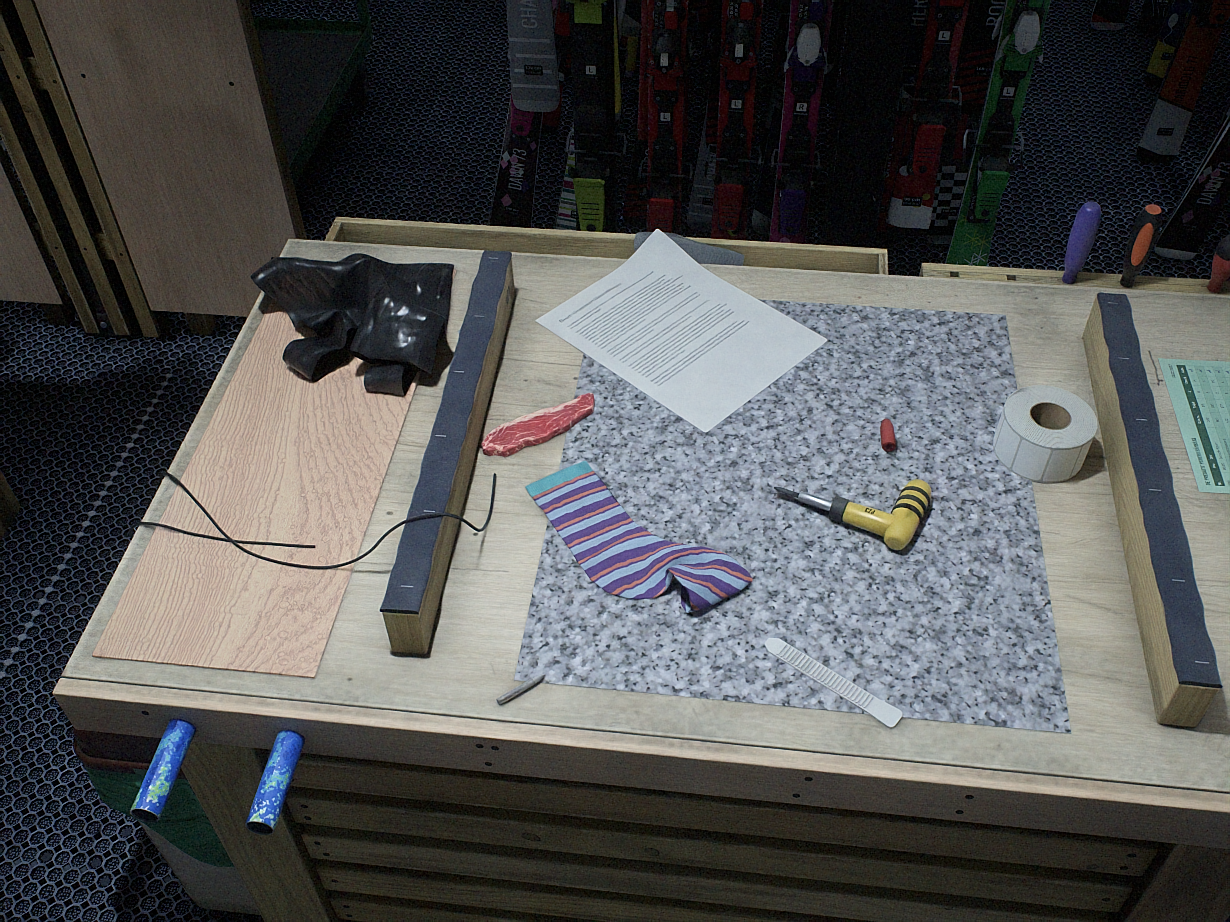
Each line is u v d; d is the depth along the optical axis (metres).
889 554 1.203
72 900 1.843
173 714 1.111
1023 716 1.073
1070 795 1.021
